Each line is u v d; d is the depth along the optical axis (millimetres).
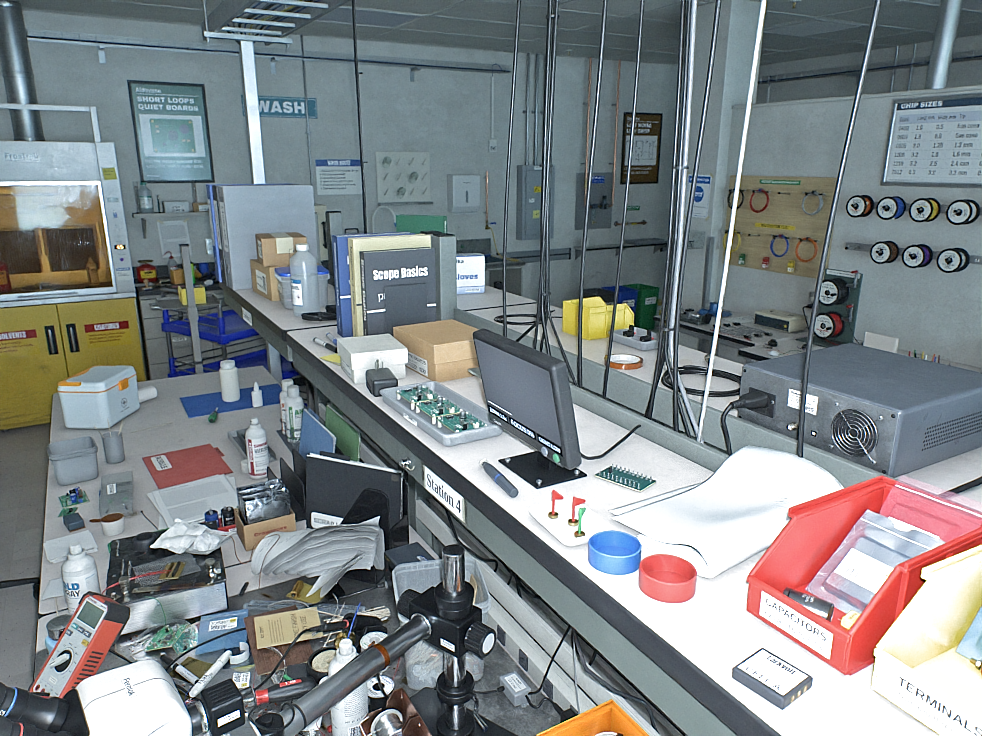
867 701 564
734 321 4554
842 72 6813
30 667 2676
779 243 4462
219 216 2307
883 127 3825
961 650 612
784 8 4799
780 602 631
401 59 6235
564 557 763
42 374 4899
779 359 1128
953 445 986
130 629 1564
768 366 1091
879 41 6212
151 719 822
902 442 918
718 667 600
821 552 704
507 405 961
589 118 7220
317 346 1612
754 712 552
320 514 1950
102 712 811
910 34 5872
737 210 4710
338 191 6234
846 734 532
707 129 4747
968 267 3554
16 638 2836
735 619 661
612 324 1197
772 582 674
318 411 2775
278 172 5961
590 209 7586
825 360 1123
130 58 5271
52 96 5100
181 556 1719
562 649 1396
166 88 5422
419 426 1117
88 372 2834
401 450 1179
